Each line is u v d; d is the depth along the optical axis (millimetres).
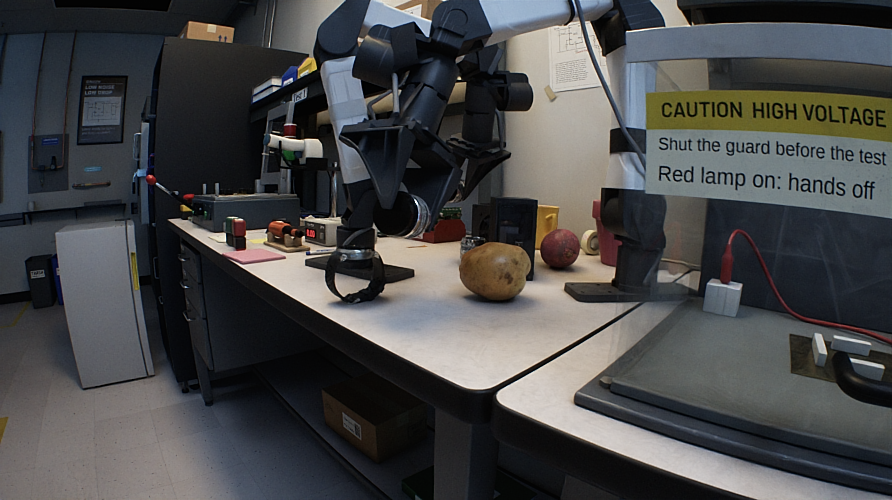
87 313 1516
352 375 1918
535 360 331
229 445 1391
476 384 288
